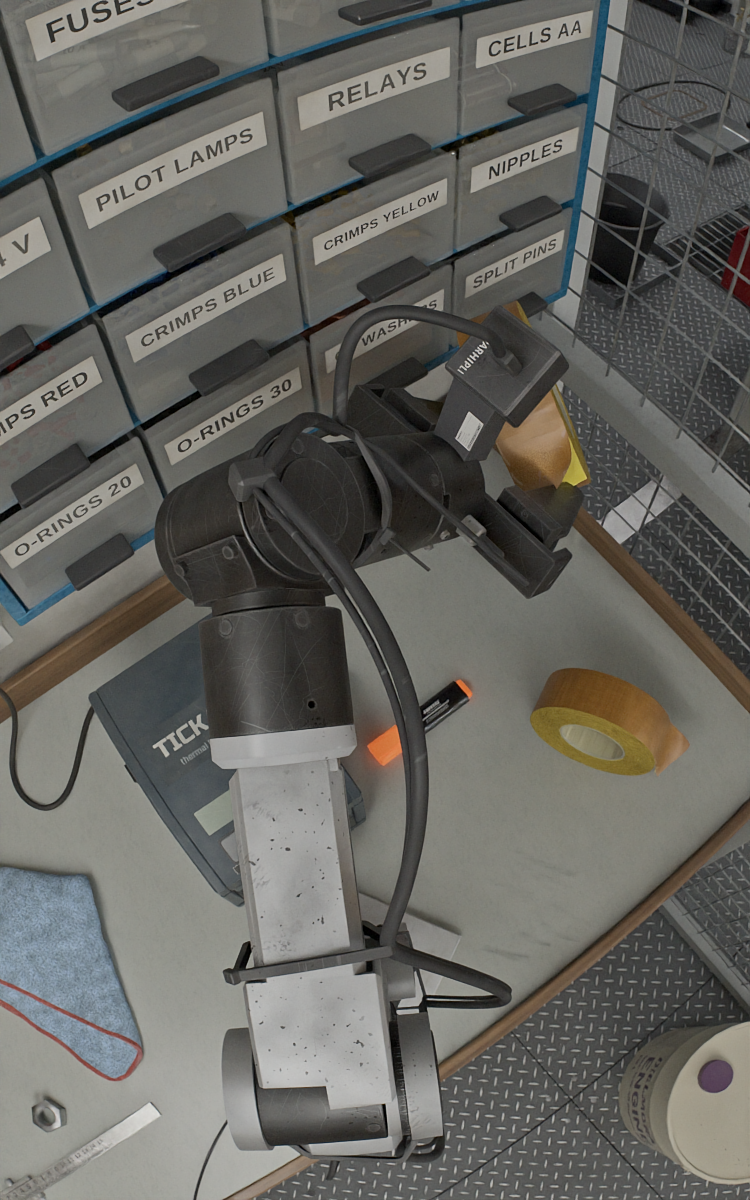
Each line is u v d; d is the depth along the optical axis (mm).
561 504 472
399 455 390
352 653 886
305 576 330
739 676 821
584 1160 1308
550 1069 1408
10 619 784
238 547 318
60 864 785
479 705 853
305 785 323
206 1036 703
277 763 314
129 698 726
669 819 785
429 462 402
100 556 517
